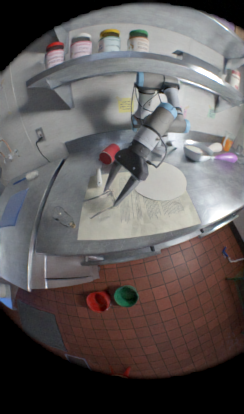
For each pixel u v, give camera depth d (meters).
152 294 0.691
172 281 0.784
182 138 0.763
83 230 0.276
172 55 0.256
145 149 0.246
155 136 0.235
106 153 0.443
